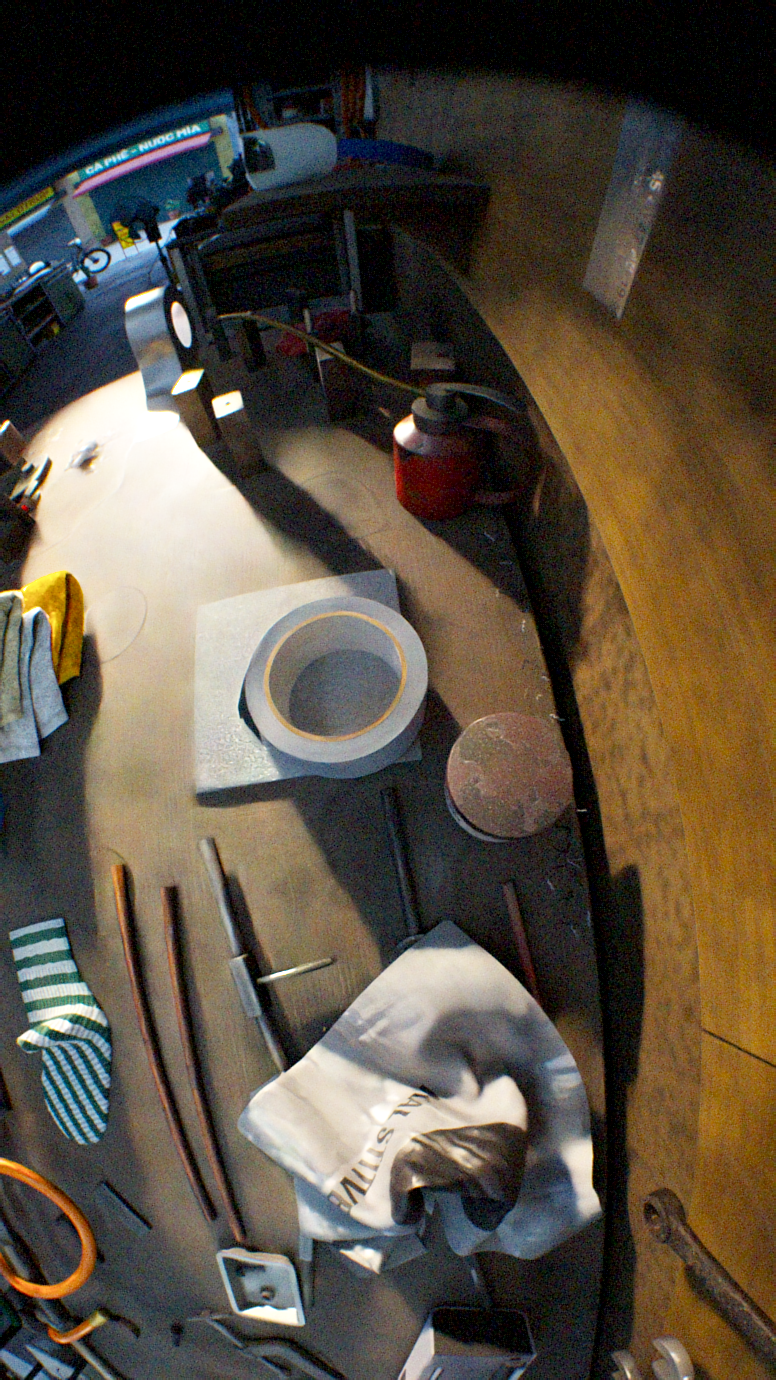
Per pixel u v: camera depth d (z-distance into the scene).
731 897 0.124
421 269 0.346
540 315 0.125
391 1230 0.172
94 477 0.333
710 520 0.096
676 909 0.214
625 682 0.235
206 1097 0.273
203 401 0.278
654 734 0.215
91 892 0.288
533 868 0.289
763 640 0.092
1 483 0.295
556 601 0.310
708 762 0.129
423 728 0.299
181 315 0.285
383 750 0.255
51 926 0.280
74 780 0.297
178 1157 0.267
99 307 1.705
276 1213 0.263
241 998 0.260
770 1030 0.102
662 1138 0.224
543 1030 0.253
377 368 0.344
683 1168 0.193
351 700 0.297
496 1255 0.258
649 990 0.249
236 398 0.250
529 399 0.239
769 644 0.090
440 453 0.246
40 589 0.272
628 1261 0.247
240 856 0.290
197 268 0.389
